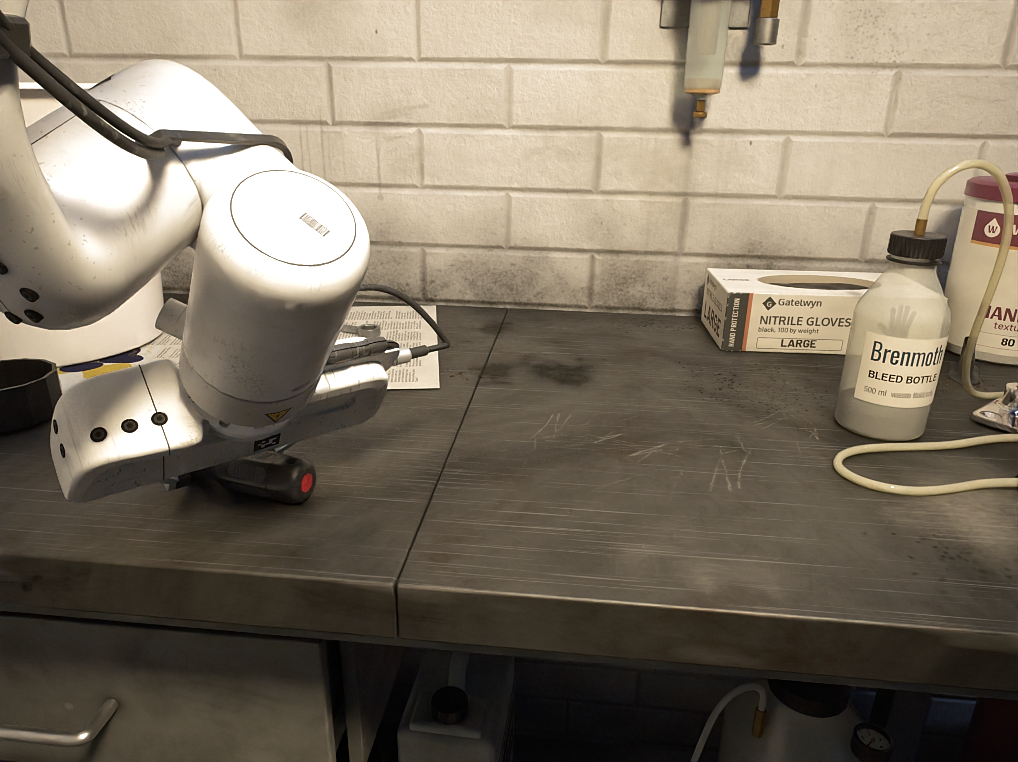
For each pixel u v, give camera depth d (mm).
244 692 530
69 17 912
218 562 437
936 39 822
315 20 884
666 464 564
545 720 1241
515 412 652
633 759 1142
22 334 706
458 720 878
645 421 638
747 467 561
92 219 281
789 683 909
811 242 915
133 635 522
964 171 868
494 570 434
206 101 329
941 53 827
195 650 521
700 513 498
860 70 841
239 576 430
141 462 419
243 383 365
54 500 500
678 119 881
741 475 549
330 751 544
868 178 882
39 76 228
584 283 964
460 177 932
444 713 870
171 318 391
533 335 864
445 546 456
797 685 906
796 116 866
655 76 866
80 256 274
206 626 512
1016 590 424
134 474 427
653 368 765
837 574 436
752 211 910
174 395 411
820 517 495
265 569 431
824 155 878
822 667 409
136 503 498
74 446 386
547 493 519
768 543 465
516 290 977
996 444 607
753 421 642
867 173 880
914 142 862
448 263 974
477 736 870
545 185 925
